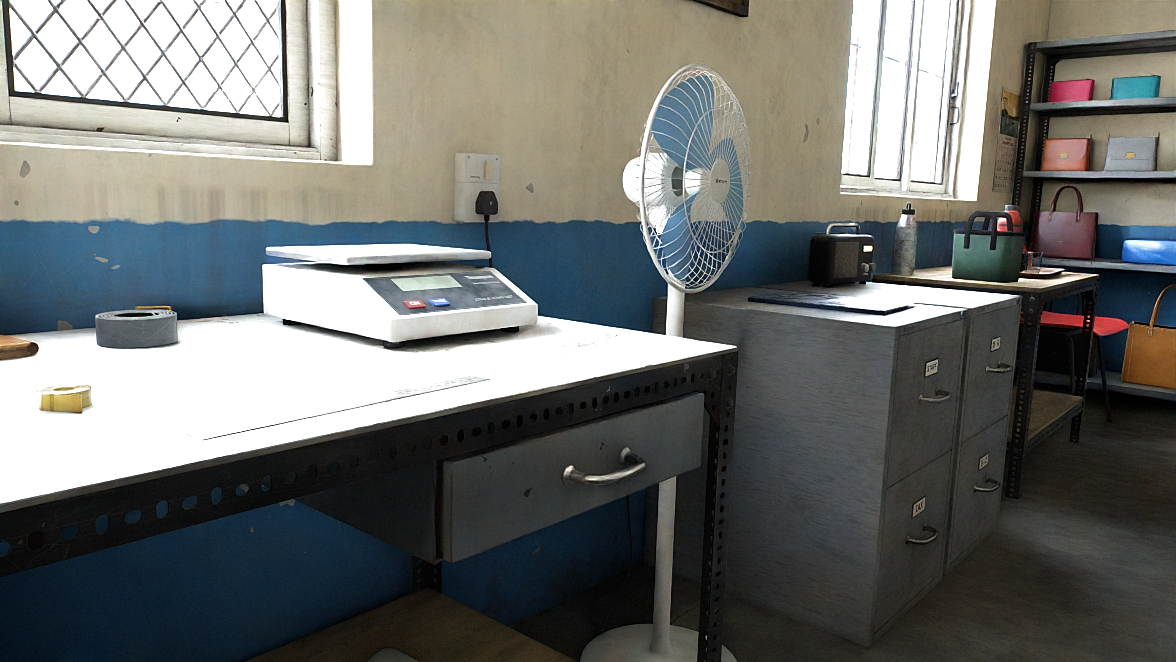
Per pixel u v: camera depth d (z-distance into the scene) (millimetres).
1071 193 4609
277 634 1445
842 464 1853
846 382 1829
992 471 2457
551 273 1855
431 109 1558
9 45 1175
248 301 1335
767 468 1976
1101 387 4226
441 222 1607
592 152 1910
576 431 906
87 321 1162
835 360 1840
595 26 1867
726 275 2405
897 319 1860
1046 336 4471
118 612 1240
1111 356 4558
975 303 2229
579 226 1906
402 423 729
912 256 3062
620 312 2057
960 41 3982
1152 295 4411
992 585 2181
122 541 564
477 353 1037
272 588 1427
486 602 1823
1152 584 2215
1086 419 3976
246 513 1375
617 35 1927
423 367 943
